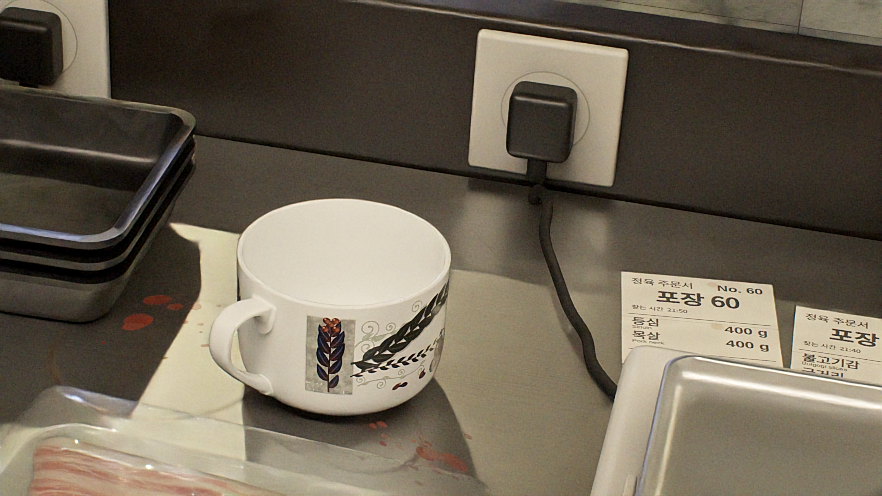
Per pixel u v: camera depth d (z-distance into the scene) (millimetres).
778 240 1085
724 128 1083
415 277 954
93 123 1056
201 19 1120
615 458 743
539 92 1067
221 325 869
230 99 1141
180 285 1009
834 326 1010
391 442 902
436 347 913
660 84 1078
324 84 1123
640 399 776
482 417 923
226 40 1123
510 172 1116
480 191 1114
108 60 1141
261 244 936
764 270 1056
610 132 1089
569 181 1111
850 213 1091
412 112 1120
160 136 1052
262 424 909
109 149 1058
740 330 1001
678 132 1090
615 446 750
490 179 1130
